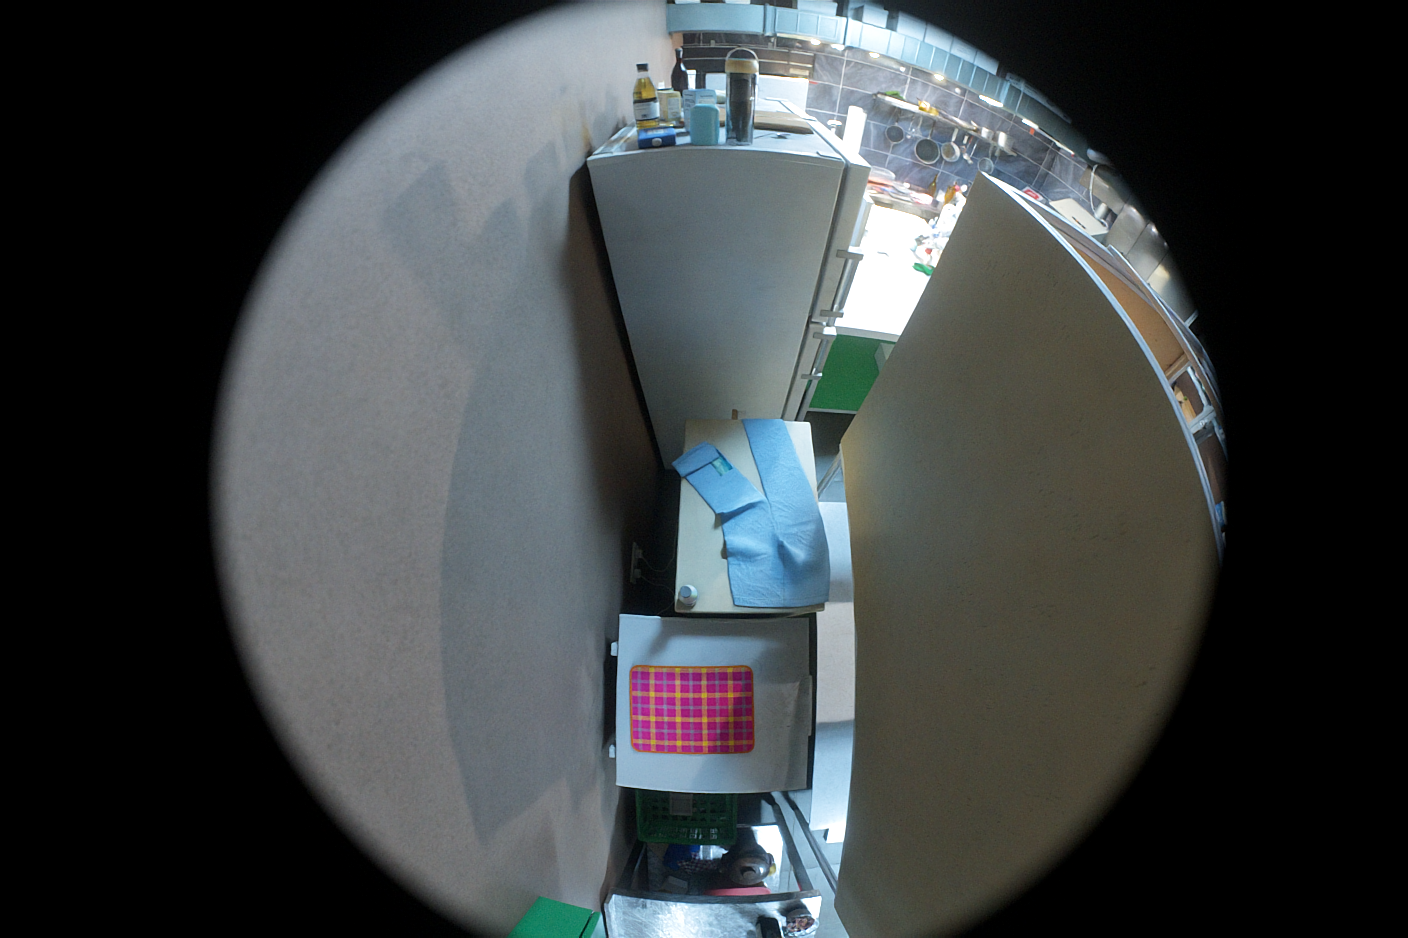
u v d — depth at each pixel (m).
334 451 0.197
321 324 0.156
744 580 0.965
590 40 0.362
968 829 0.306
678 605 0.942
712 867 1.073
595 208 0.752
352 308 0.188
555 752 0.600
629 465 1.394
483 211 0.343
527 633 0.574
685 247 0.805
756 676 0.936
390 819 0.151
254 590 0.098
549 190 0.503
